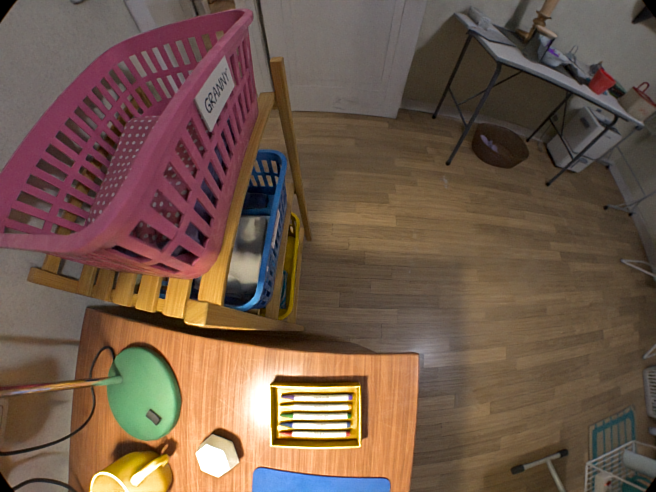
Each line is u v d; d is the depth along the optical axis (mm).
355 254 1125
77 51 208
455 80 1241
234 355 285
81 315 297
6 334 158
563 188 1329
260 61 1153
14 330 170
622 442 642
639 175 1164
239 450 236
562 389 831
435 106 1470
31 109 170
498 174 1335
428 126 1472
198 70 156
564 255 1123
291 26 924
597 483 353
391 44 980
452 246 1142
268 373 278
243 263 591
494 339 964
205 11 2240
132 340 284
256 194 656
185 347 286
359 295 1055
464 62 1100
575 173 1405
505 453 741
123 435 226
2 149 145
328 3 797
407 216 1202
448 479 720
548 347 926
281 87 388
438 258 1119
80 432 215
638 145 1130
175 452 226
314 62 1134
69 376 249
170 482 199
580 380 835
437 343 970
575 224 1212
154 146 123
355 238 1155
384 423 254
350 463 233
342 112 1485
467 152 1393
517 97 1222
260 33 982
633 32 523
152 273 242
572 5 568
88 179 257
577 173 1407
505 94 1232
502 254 1126
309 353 289
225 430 246
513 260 1113
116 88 272
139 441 226
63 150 206
